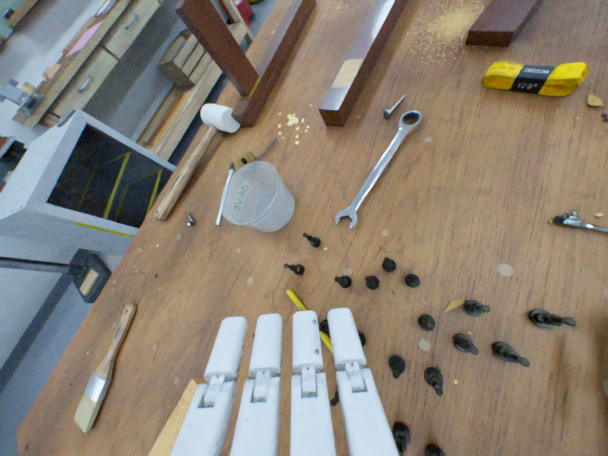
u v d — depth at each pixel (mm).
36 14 1541
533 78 257
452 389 207
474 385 202
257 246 367
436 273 246
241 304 339
